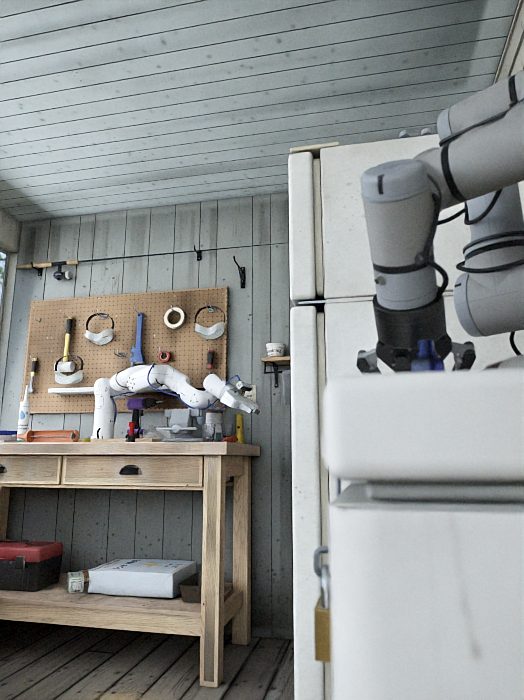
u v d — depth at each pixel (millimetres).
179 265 2843
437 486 230
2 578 2224
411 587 208
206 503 1975
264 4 1635
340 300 1172
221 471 1996
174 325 2705
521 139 461
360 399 228
